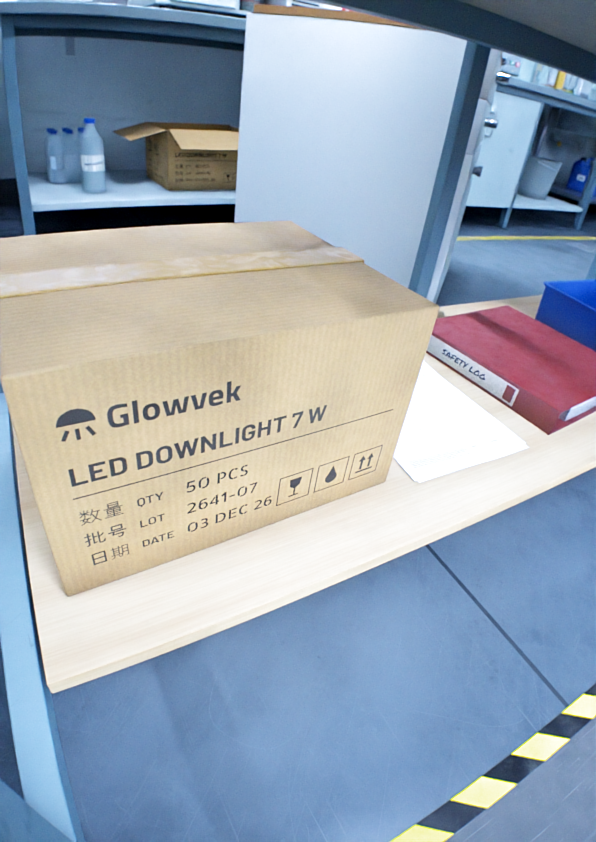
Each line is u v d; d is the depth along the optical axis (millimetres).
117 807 444
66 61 1930
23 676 377
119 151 2259
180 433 382
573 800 478
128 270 437
